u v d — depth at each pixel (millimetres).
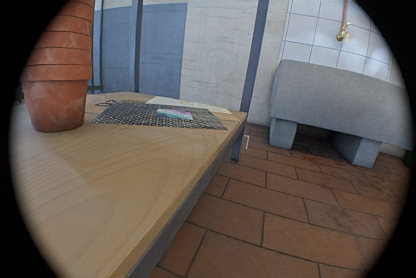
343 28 1027
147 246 125
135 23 689
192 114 484
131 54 739
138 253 114
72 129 277
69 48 219
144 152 237
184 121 408
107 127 310
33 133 240
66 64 224
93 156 207
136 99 604
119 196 150
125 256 101
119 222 124
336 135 1197
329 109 825
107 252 100
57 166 174
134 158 218
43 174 157
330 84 791
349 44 1097
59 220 113
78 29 222
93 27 1550
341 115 815
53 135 245
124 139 269
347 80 761
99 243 105
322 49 1167
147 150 244
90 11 236
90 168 182
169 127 358
